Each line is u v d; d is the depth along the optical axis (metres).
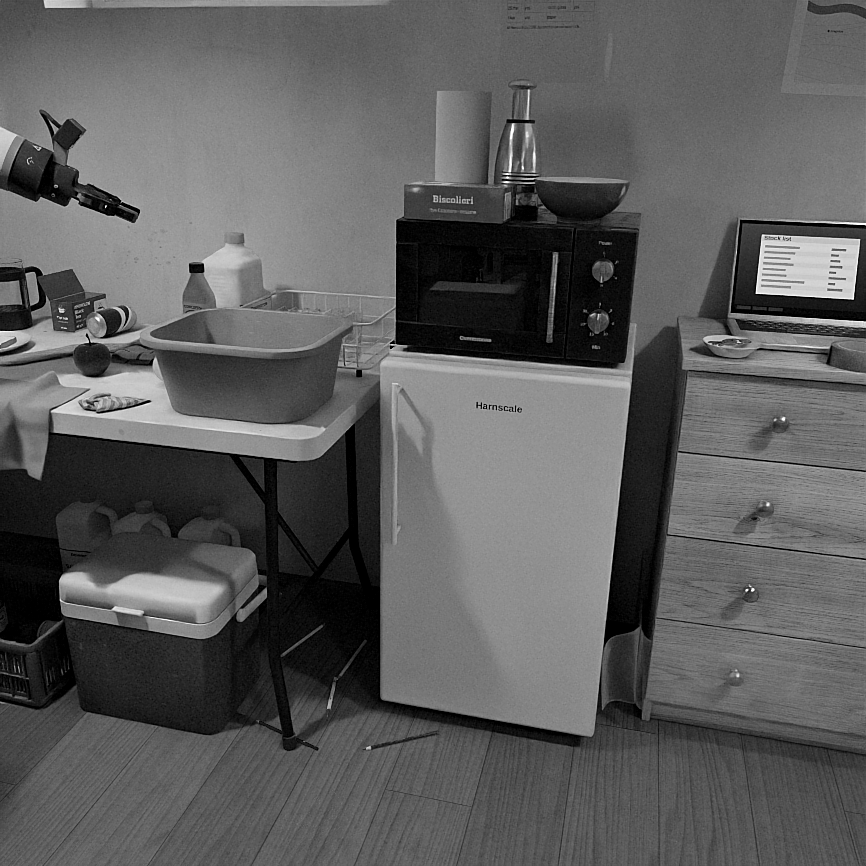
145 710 1.866
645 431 2.114
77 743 1.819
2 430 1.626
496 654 1.792
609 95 1.880
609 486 1.606
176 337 1.679
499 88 1.930
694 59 1.817
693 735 1.885
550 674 1.776
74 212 2.292
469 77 1.937
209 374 1.544
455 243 1.587
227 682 1.856
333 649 2.161
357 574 2.461
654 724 1.917
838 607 1.710
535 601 1.727
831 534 1.664
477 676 1.822
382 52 1.965
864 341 1.617
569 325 1.587
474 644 1.797
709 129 1.855
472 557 1.728
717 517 1.708
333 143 2.062
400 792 1.706
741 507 1.689
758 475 1.659
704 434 1.658
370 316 2.106
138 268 2.301
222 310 1.791
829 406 1.584
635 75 1.854
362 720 1.908
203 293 1.875
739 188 1.879
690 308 1.990
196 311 1.765
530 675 1.789
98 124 2.191
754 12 1.762
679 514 1.725
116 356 1.946
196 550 1.935
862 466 1.606
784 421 1.582
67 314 2.176
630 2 1.810
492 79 1.927
